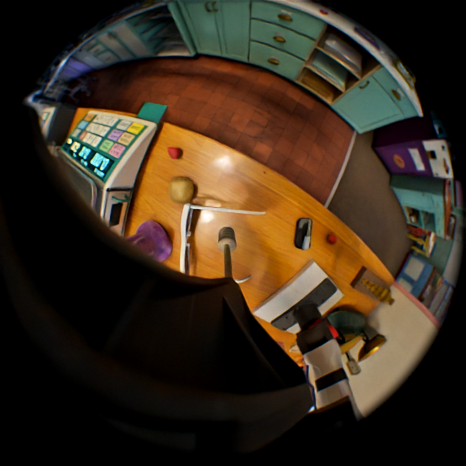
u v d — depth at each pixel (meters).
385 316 0.239
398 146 0.482
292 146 1.012
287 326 0.302
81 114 0.219
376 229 1.082
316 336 0.168
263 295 0.309
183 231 0.231
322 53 0.375
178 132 0.236
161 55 0.696
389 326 0.188
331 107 0.810
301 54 0.400
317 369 0.106
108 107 0.981
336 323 0.273
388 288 0.259
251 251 0.283
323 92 0.687
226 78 0.881
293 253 0.277
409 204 0.708
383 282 0.278
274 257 0.282
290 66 0.578
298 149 1.012
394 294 0.250
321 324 0.183
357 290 0.267
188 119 1.022
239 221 0.270
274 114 0.952
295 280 0.275
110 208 0.211
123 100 0.962
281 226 0.265
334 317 0.286
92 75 0.735
